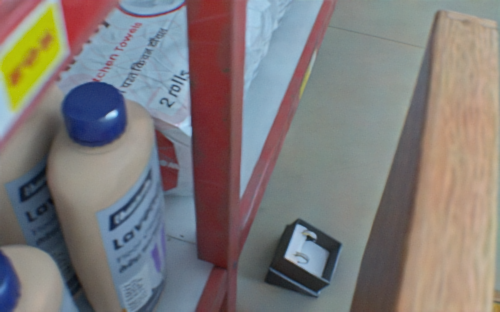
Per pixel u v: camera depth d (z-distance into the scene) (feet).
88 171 1.065
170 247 1.690
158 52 1.728
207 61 1.149
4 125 0.470
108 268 1.218
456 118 0.882
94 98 1.068
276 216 2.347
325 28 2.506
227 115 1.236
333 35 3.128
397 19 3.256
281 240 2.171
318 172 2.503
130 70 1.669
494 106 0.904
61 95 1.226
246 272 2.175
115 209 1.117
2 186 1.126
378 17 3.259
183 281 1.620
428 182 0.798
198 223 1.542
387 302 0.743
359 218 2.353
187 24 1.100
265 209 2.367
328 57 3.005
